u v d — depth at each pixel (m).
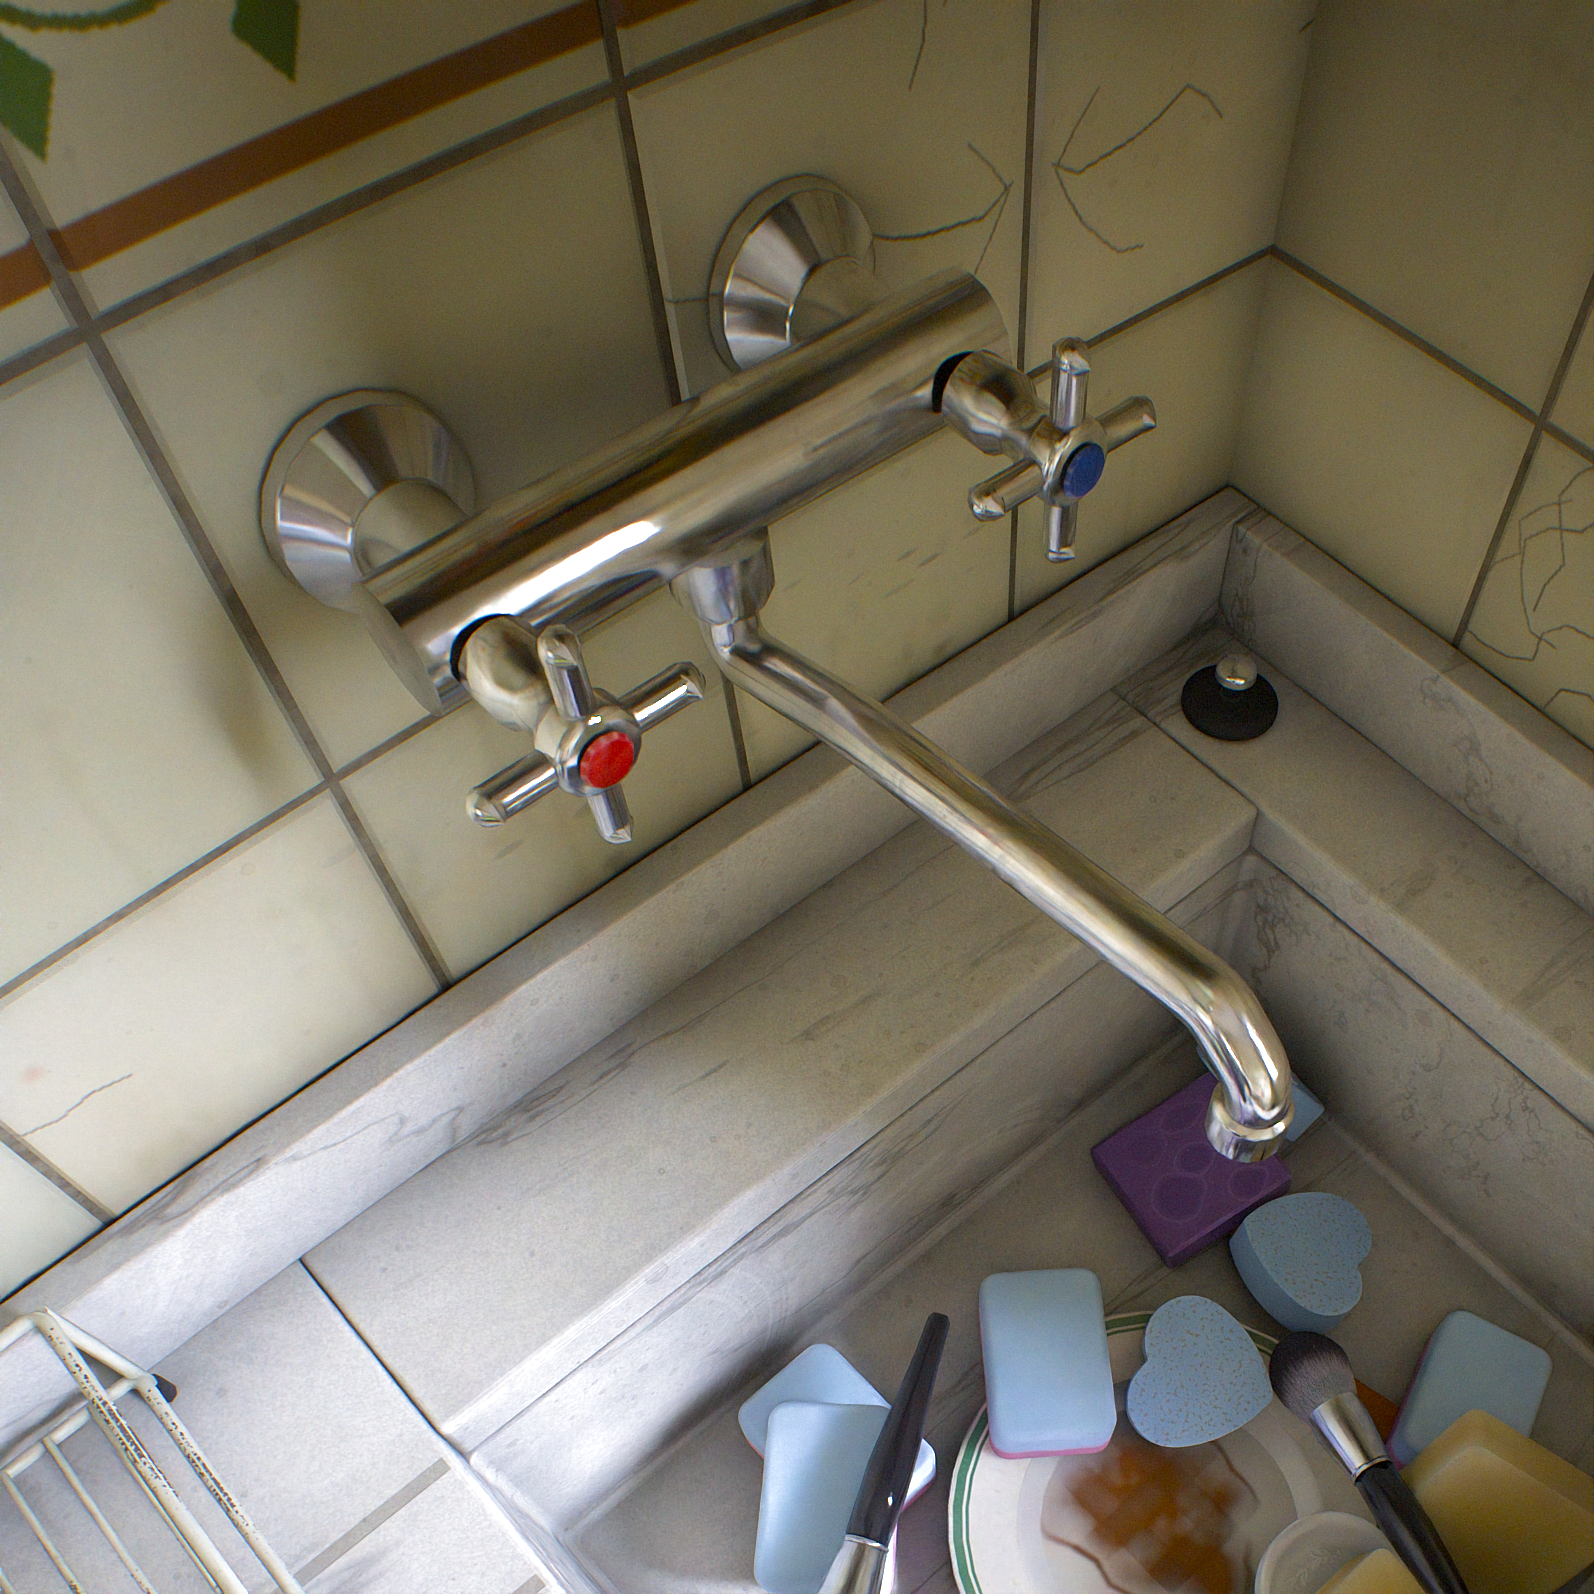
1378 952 0.673
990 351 0.399
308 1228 0.547
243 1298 0.548
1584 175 0.452
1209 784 0.668
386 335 0.346
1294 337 0.583
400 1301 0.552
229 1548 0.513
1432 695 0.633
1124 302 0.527
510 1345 0.548
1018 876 0.382
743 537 0.391
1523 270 0.491
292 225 0.312
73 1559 0.508
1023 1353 0.682
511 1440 0.578
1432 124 0.477
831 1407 0.653
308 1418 0.533
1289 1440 0.712
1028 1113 0.736
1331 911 0.678
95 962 0.418
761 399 0.370
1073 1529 0.698
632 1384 0.625
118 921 0.416
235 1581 0.424
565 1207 0.571
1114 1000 0.708
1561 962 0.639
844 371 0.378
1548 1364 0.713
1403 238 0.516
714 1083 0.595
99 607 0.343
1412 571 0.621
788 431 0.374
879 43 0.378
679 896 0.567
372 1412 0.535
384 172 0.316
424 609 0.339
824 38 0.366
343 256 0.324
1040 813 0.657
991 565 0.589
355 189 0.314
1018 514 0.579
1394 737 0.668
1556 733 0.613
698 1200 0.574
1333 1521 0.662
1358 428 0.591
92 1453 0.523
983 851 0.387
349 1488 0.523
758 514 0.383
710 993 0.612
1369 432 0.588
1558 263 0.479
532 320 0.371
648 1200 0.573
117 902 0.409
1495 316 0.511
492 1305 0.553
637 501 0.358
